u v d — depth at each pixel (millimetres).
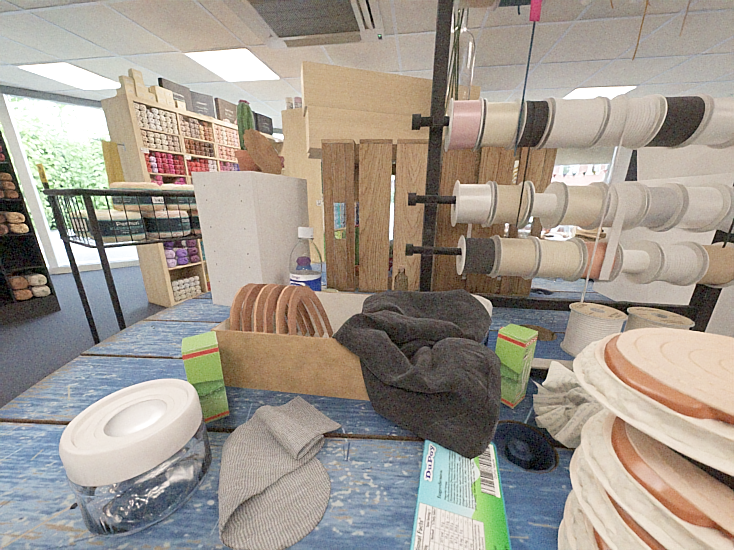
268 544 227
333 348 378
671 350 178
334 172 761
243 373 410
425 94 925
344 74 844
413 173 748
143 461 219
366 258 826
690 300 554
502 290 826
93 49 2345
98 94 3383
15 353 1853
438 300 501
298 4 1699
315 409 374
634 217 464
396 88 895
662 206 453
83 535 234
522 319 679
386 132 919
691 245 484
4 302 2313
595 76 2710
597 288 894
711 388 140
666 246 493
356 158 757
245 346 396
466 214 498
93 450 209
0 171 2278
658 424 146
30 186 3432
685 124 418
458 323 455
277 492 265
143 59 2504
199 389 336
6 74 2855
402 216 783
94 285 3285
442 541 218
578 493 192
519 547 230
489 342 564
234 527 238
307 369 393
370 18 1868
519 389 382
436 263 814
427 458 288
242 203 635
